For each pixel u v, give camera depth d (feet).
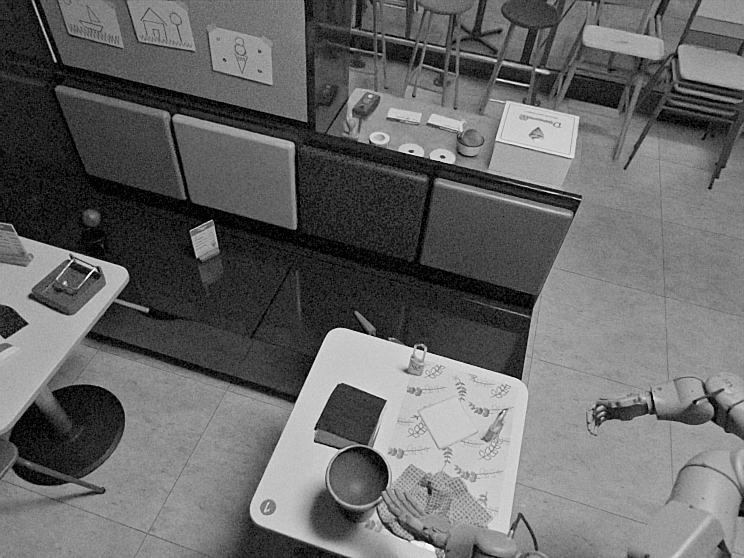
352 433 4.803
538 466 7.366
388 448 4.792
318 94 6.172
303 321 6.881
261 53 5.886
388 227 6.792
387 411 5.021
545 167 6.315
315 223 7.117
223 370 7.610
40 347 5.216
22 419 7.251
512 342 6.879
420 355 5.428
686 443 7.717
